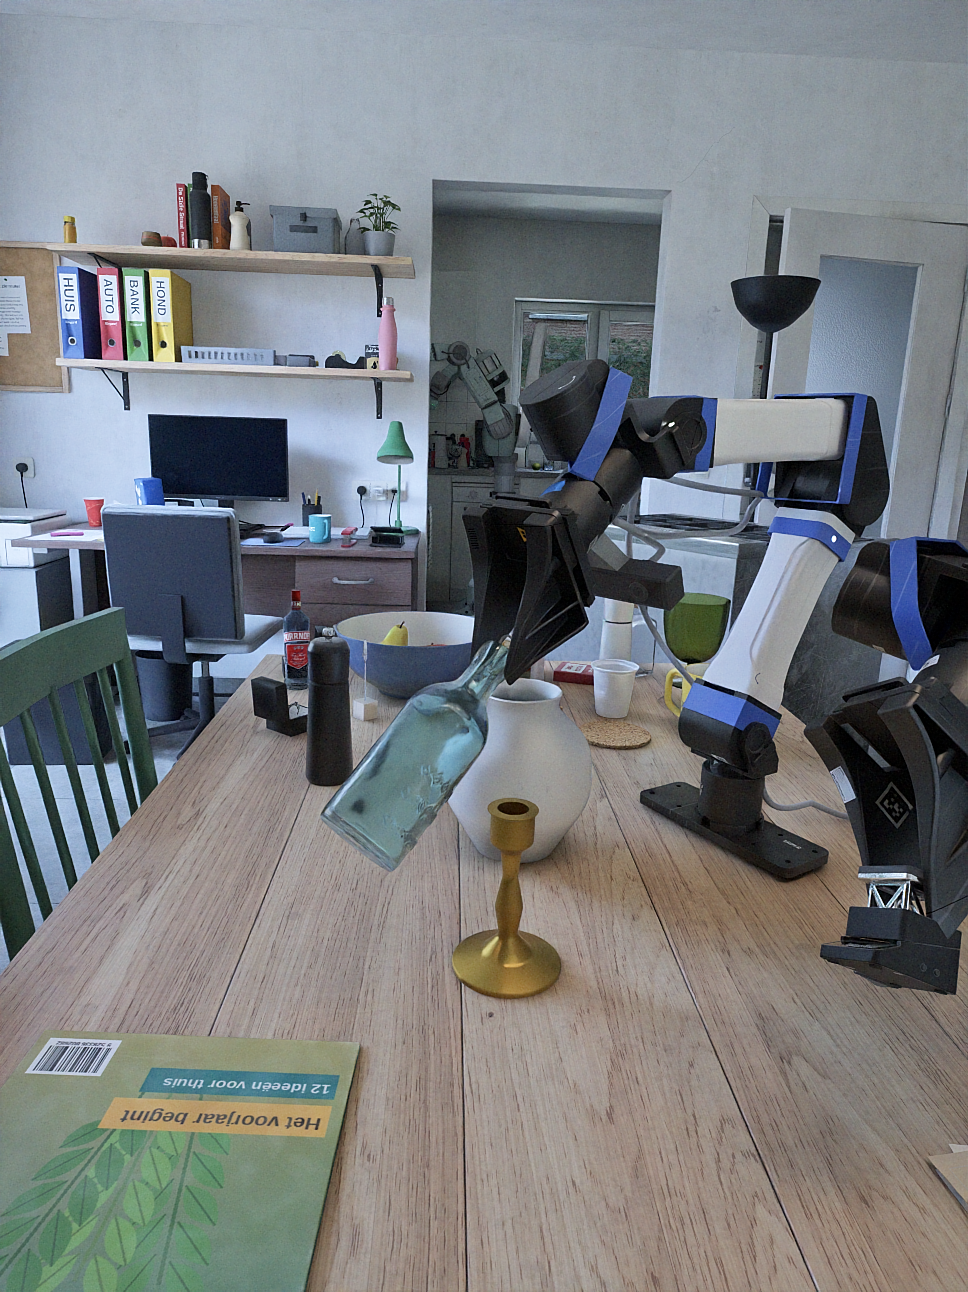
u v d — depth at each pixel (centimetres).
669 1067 56.0
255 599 350.6
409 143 329.9
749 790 85.1
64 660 114.4
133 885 75.8
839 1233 44.6
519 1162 48.3
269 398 349.8
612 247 596.7
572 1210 45.5
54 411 348.1
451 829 88.5
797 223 325.7
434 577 587.2
